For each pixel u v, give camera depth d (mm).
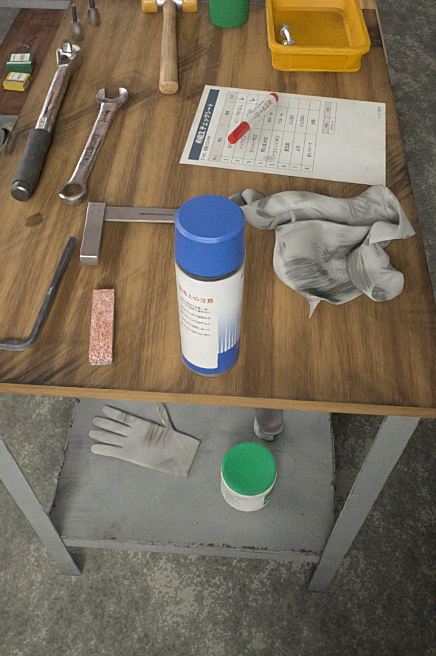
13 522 1420
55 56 1109
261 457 1181
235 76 1072
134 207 846
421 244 819
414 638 1277
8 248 808
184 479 1248
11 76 2252
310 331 728
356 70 1074
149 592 1328
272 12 1114
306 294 720
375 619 1299
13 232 827
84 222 840
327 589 1335
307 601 1320
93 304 733
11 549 1382
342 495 1467
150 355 704
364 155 936
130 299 756
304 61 1062
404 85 2578
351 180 899
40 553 1377
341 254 793
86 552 1379
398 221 775
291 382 683
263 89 1047
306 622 1294
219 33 1165
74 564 1289
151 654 1254
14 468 913
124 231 830
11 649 1257
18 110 2162
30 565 1361
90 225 810
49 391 687
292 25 1166
